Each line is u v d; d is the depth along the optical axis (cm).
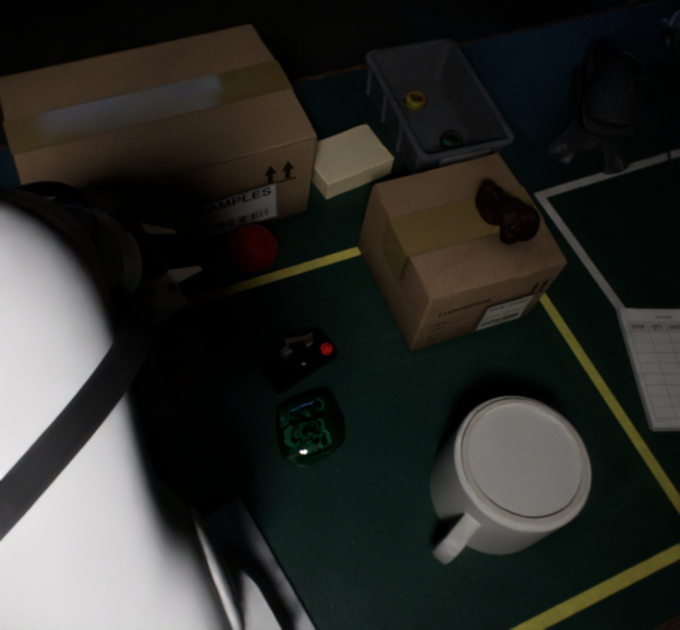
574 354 76.1
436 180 72.1
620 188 89.9
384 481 66.7
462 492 57.4
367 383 72.0
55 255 15.4
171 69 74.3
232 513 63.0
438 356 74.4
